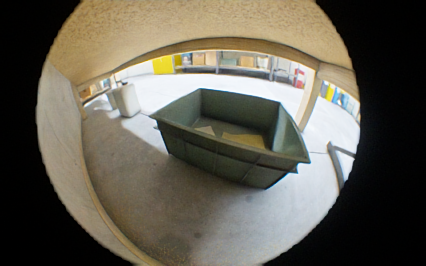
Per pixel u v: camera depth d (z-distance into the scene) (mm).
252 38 254
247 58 1620
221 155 177
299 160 90
